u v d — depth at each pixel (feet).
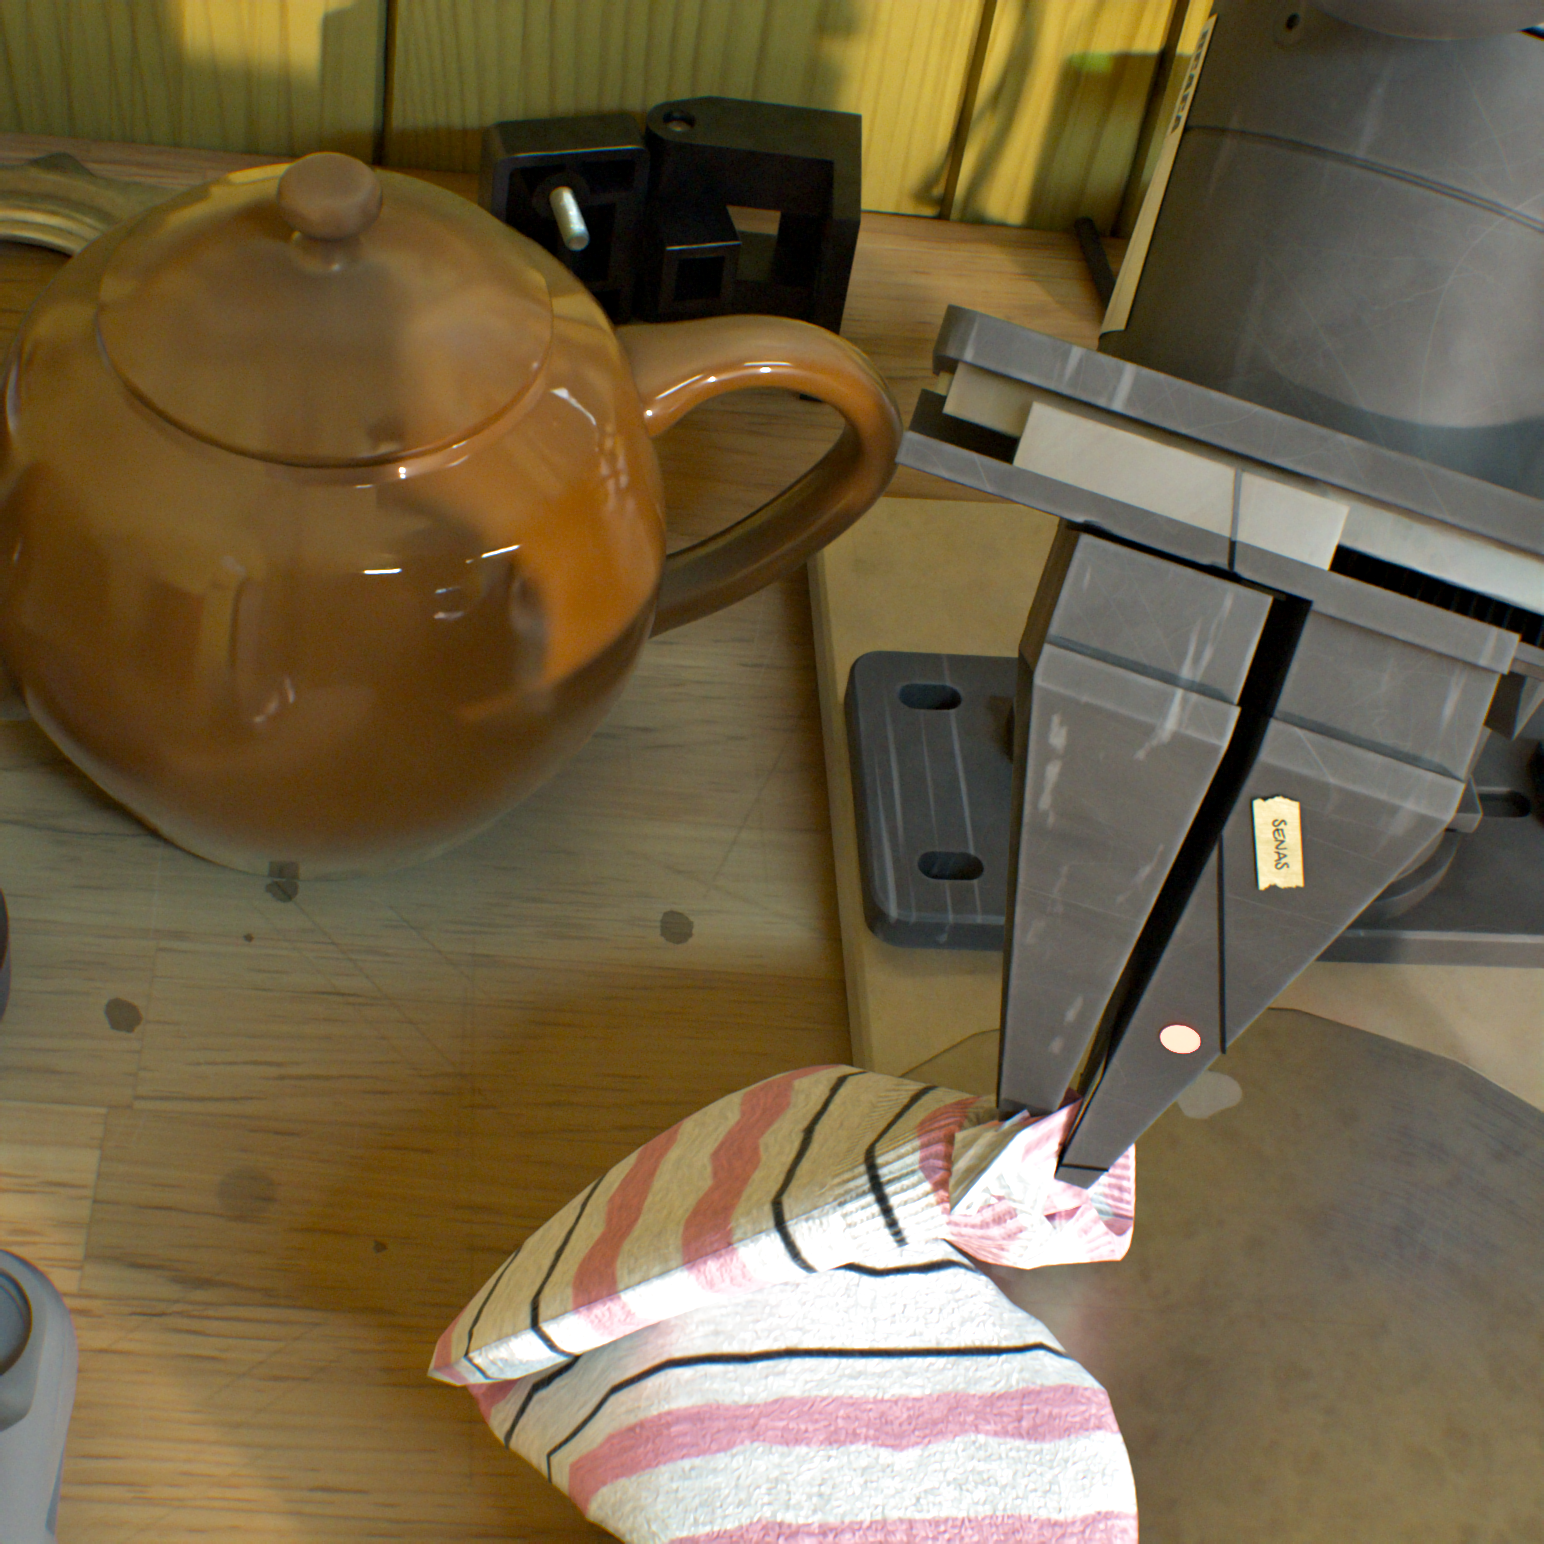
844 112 2.491
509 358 1.780
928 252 2.540
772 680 2.181
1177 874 1.288
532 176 2.284
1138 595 1.163
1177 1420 1.477
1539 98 1.147
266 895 1.987
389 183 1.860
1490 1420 1.500
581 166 2.300
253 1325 1.770
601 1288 1.411
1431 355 1.157
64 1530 1.666
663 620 2.069
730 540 2.076
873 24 2.424
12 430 1.787
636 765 2.108
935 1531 1.381
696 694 2.161
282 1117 1.871
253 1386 1.743
